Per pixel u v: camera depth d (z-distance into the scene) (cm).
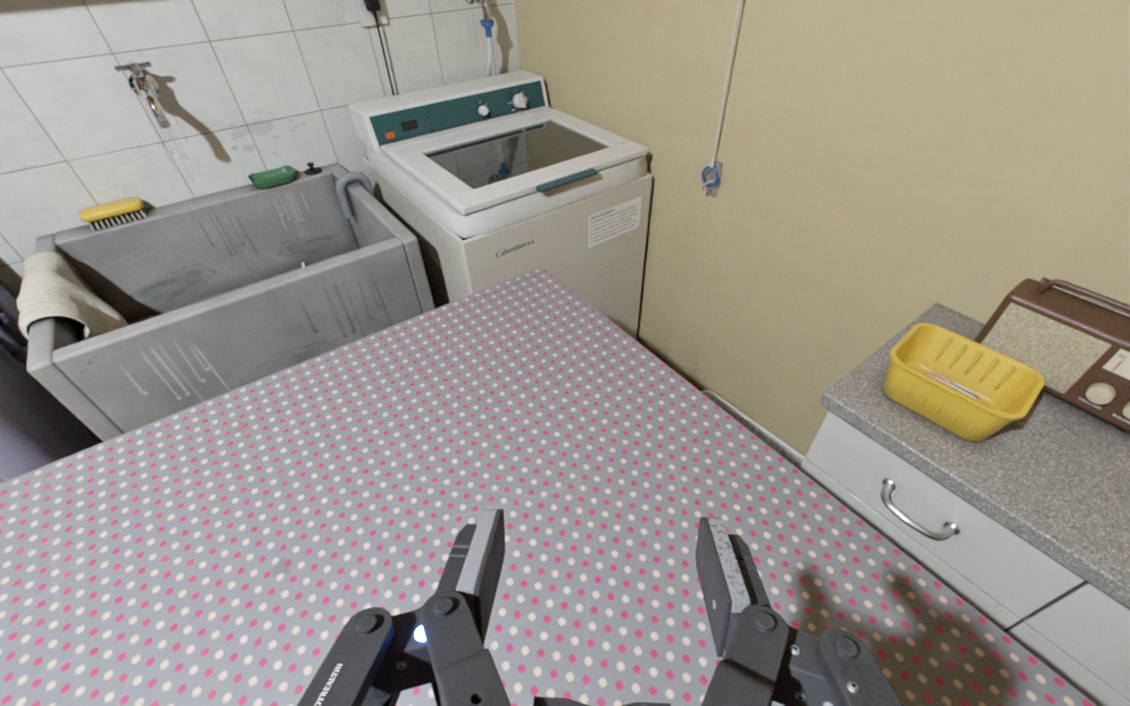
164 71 121.2
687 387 83.4
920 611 57.1
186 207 133.5
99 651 54.9
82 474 71.9
